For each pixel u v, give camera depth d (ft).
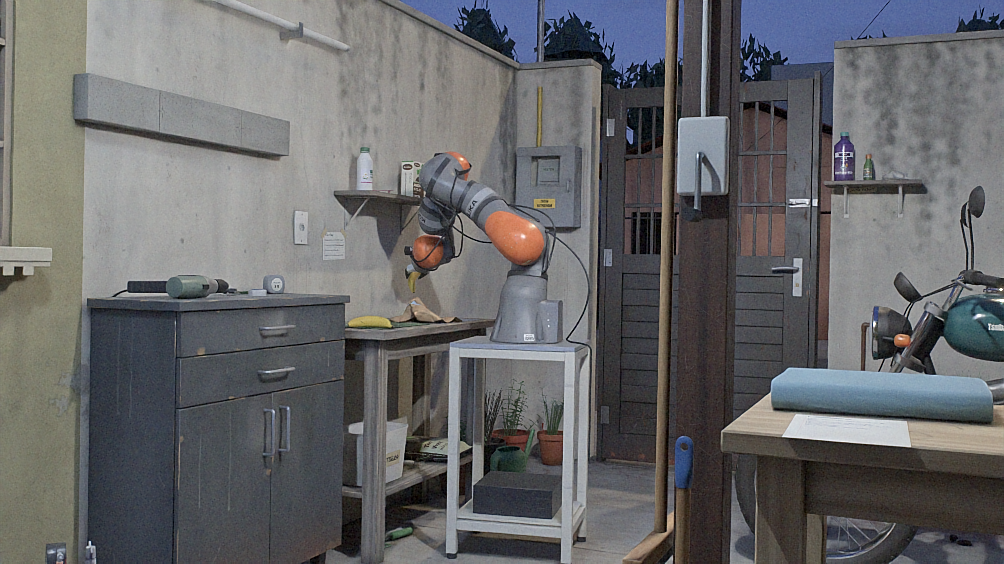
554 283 17.113
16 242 7.831
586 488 11.830
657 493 5.973
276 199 10.979
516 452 13.825
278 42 10.954
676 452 4.691
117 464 8.357
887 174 14.559
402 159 13.615
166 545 8.138
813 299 15.363
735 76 5.798
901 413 4.491
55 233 8.183
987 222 14.374
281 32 10.956
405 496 13.889
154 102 8.974
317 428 9.949
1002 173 14.295
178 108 9.265
